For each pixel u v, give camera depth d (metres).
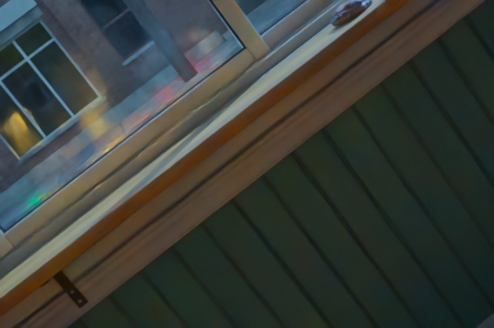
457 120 1.838
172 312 1.772
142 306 1.754
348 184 1.807
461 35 1.812
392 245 1.848
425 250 1.865
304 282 1.818
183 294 1.768
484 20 1.818
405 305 1.874
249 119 1.551
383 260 1.848
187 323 1.779
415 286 1.873
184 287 1.766
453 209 1.865
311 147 1.779
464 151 1.851
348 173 1.804
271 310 1.812
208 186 1.739
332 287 1.833
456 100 1.831
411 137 1.822
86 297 1.724
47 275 1.516
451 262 1.882
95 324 1.739
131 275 1.735
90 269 1.727
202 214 1.748
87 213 1.698
